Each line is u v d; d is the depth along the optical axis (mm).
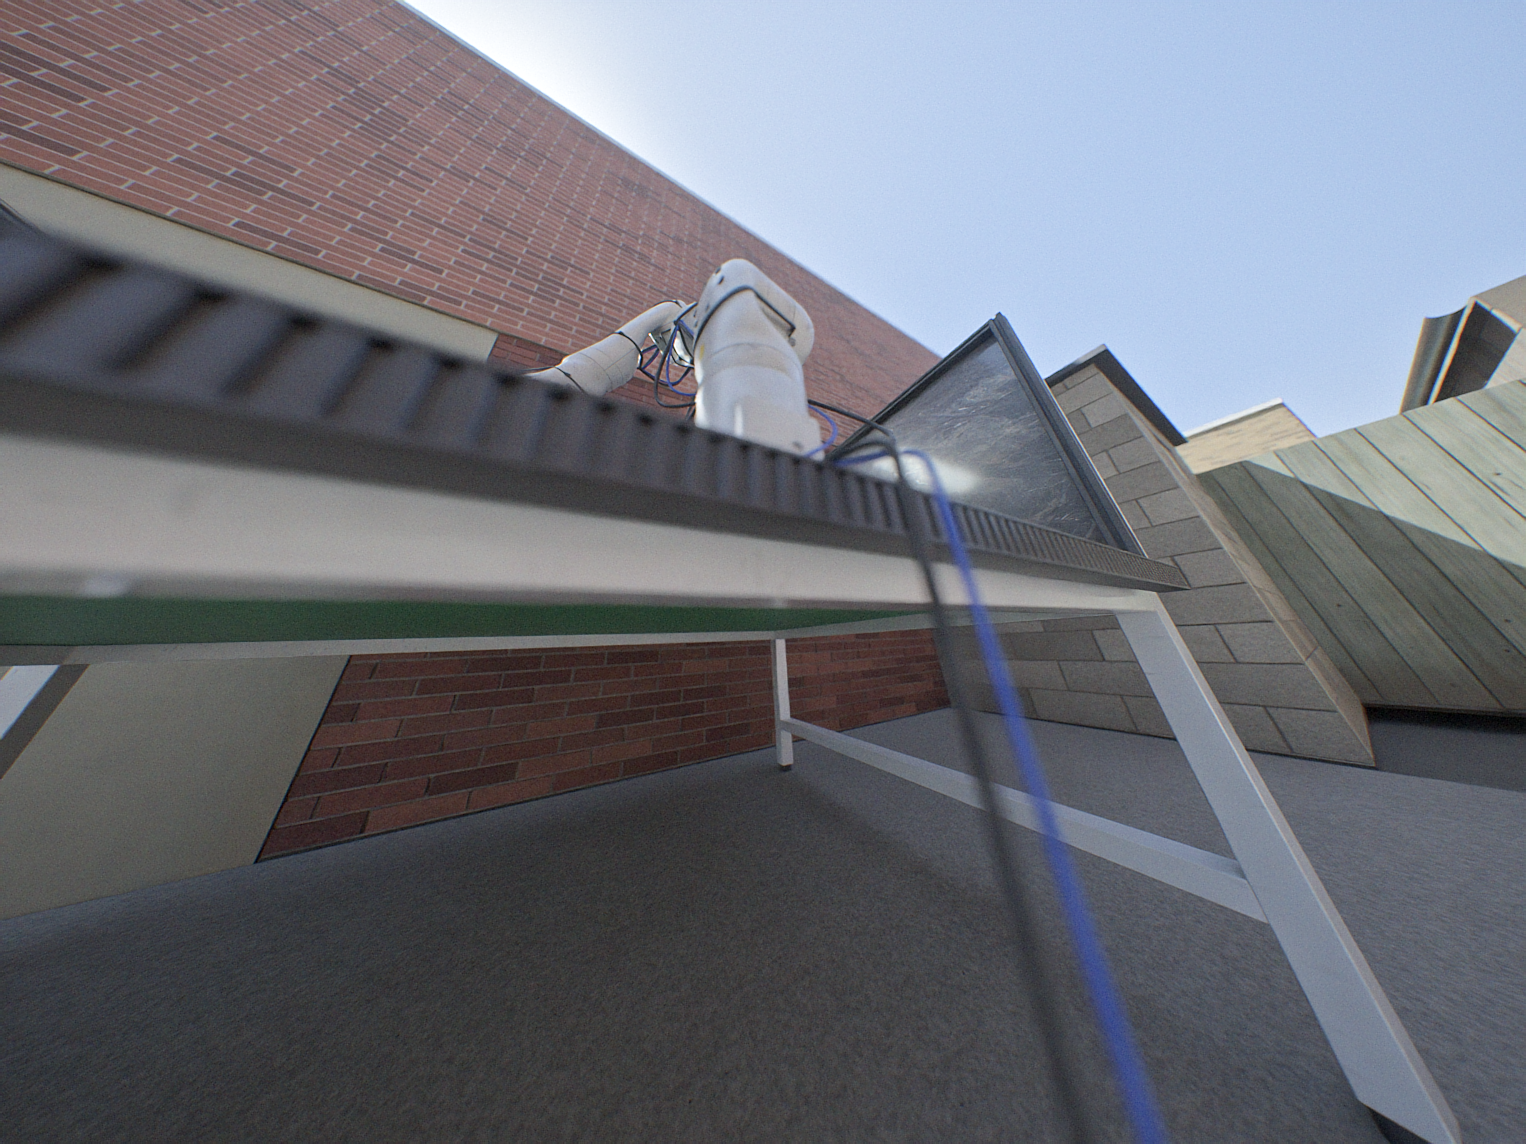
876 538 157
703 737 1392
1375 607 1869
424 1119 337
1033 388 676
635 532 133
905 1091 342
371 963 514
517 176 2121
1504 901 534
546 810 994
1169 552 1469
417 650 866
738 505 114
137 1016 451
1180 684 431
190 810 785
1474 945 466
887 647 2135
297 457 77
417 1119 337
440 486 92
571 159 2473
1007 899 73
